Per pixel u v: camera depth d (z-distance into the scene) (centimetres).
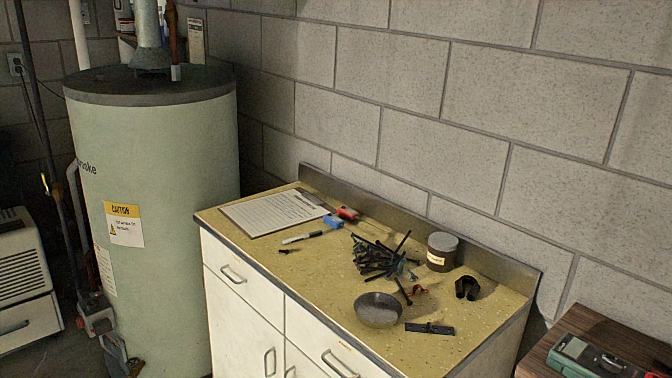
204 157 147.7
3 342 185.0
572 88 91.8
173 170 142.5
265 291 121.5
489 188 111.9
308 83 153.3
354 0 128.7
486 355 99.0
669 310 88.3
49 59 228.8
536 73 96.4
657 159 83.6
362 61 132.3
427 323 98.0
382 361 89.2
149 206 144.8
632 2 80.3
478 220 116.6
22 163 236.0
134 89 134.1
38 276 186.4
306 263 118.5
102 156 138.5
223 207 144.3
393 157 132.8
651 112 82.4
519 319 107.4
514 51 98.9
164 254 152.9
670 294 87.6
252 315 131.2
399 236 133.6
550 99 95.6
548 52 93.9
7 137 202.2
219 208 143.8
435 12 110.6
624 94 85.4
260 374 137.7
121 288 159.9
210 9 187.1
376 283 111.9
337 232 134.1
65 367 189.1
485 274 116.5
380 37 125.3
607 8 83.5
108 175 140.9
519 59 98.3
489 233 115.1
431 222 126.6
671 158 81.8
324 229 135.3
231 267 133.5
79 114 136.2
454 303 106.1
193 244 156.1
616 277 94.5
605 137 89.4
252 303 129.2
